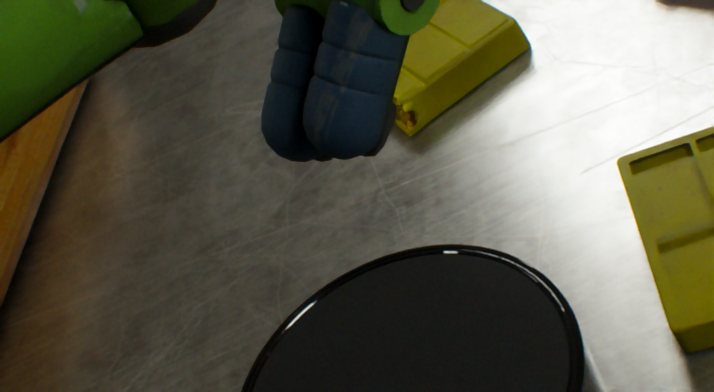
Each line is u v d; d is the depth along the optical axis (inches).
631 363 13.95
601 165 16.53
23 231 20.79
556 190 16.55
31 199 21.24
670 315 13.40
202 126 21.40
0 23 4.32
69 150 22.75
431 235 16.94
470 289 13.76
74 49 4.57
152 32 4.97
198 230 19.25
